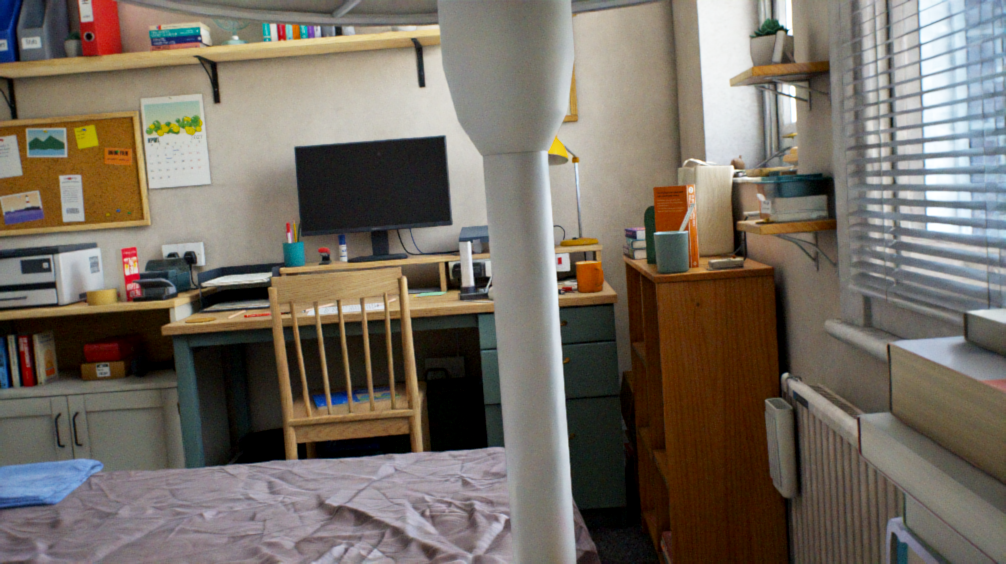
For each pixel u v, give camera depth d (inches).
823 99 74.58
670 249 89.78
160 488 68.21
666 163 143.76
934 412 7.03
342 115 144.09
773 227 72.49
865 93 61.51
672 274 89.58
